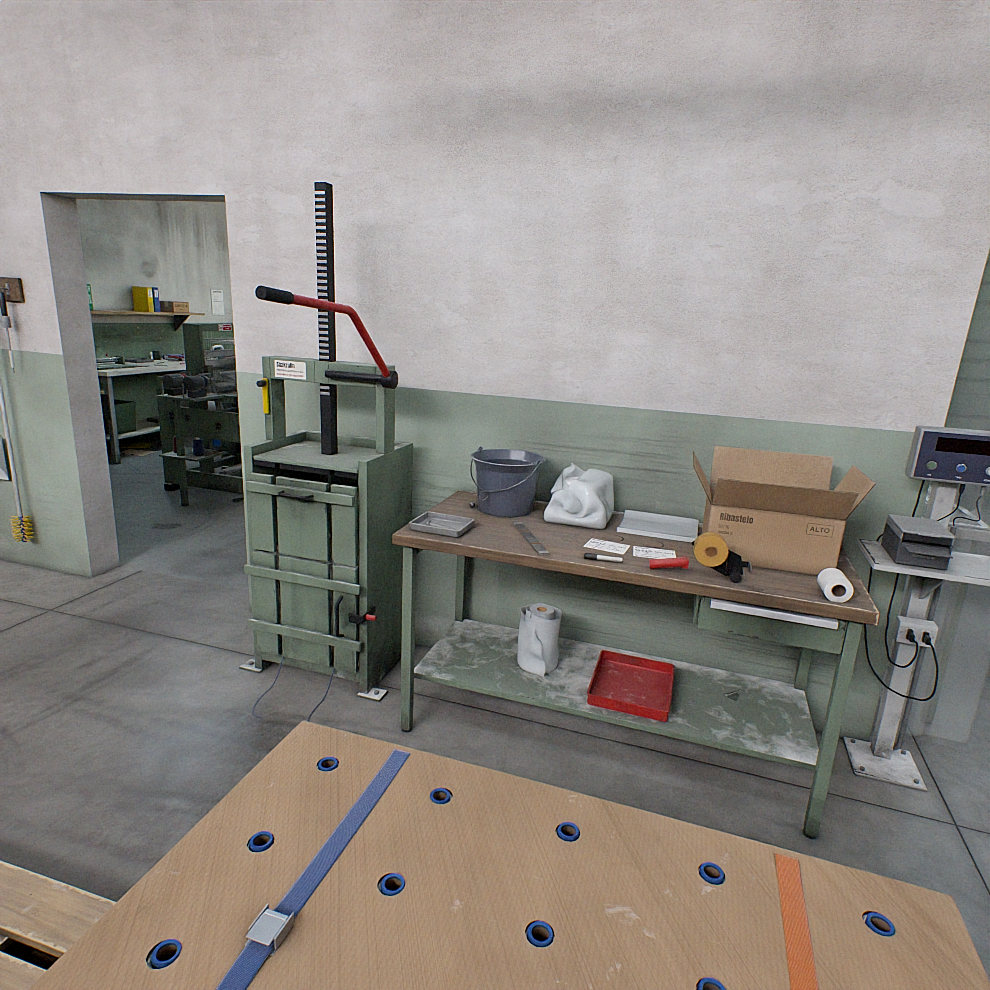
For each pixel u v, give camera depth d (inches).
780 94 91.44
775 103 91.85
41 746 99.00
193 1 114.08
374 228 113.92
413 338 116.65
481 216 107.80
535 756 101.46
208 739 101.86
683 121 95.72
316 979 34.22
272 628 114.94
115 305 279.38
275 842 42.49
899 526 88.73
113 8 118.96
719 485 86.23
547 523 104.25
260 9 110.84
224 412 212.92
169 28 116.61
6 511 159.51
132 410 267.94
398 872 40.69
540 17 98.21
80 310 144.83
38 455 151.78
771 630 83.40
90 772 94.12
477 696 116.17
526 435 114.56
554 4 97.25
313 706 111.11
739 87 92.68
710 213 97.47
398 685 118.31
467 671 107.59
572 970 35.32
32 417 149.44
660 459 108.44
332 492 105.36
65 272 140.59
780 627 82.96
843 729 110.13
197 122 119.33
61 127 128.34
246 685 116.20
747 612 82.75
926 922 39.53
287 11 109.53
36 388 146.93
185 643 129.13
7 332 142.20
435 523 98.36
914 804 96.24
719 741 93.34
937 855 87.39
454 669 107.99
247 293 124.77
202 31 114.88
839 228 93.06
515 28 99.59
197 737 102.21
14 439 152.82
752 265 97.43
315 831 43.49
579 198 102.51
